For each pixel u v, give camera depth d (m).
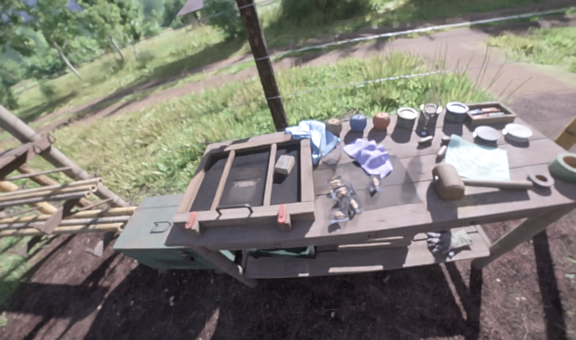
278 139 0.919
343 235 0.603
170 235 0.714
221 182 0.793
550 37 3.194
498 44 3.308
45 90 11.975
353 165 0.788
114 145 3.343
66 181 2.823
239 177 0.870
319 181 0.766
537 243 1.051
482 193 0.582
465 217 0.544
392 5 8.464
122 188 2.356
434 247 1.003
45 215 1.624
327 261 1.082
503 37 3.443
